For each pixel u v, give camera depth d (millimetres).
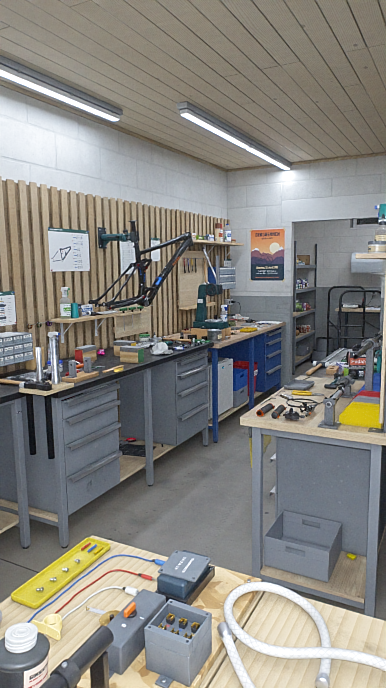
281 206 5788
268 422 2167
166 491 3543
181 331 5063
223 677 869
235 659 877
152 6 2228
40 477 2901
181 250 4124
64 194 3537
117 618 911
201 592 1068
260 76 3071
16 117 3195
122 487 3617
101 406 3033
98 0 2171
